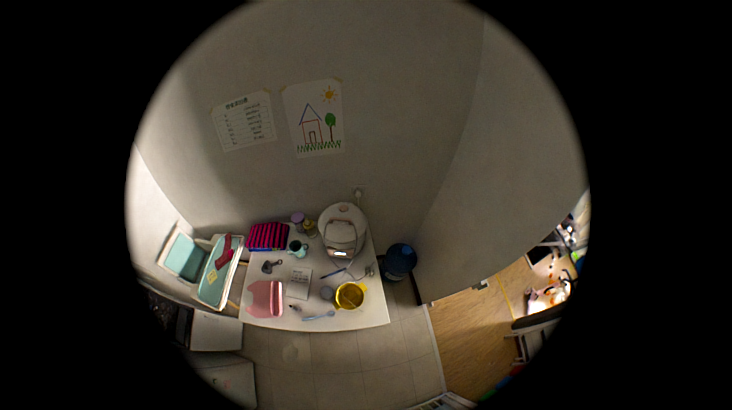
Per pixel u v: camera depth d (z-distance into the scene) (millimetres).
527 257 1128
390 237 1114
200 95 224
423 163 642
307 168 586
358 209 606
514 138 268
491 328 686
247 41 167
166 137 237
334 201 750
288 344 736
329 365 649
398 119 478
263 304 446
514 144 275
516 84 169
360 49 279
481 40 175
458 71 314
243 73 249
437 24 180
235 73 236
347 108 431
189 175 432
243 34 140
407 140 547
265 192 635
